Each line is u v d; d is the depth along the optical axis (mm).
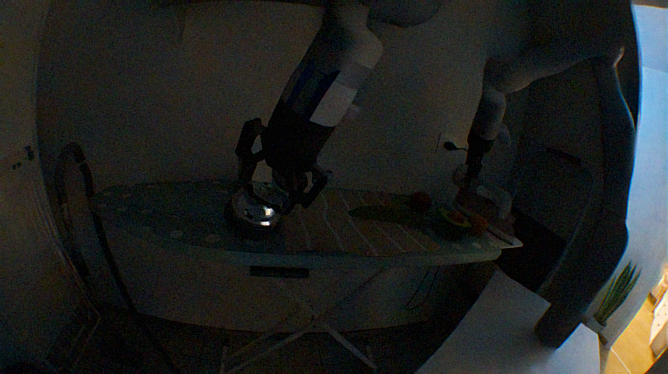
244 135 295
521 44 614
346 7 172
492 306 433
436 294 1119
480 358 301
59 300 587
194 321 963
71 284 714
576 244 497
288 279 911
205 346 919
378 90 662
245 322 996
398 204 671
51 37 301
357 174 768
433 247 459
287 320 751
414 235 498
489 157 818
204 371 790
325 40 182
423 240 482
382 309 1087
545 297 594
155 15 442
